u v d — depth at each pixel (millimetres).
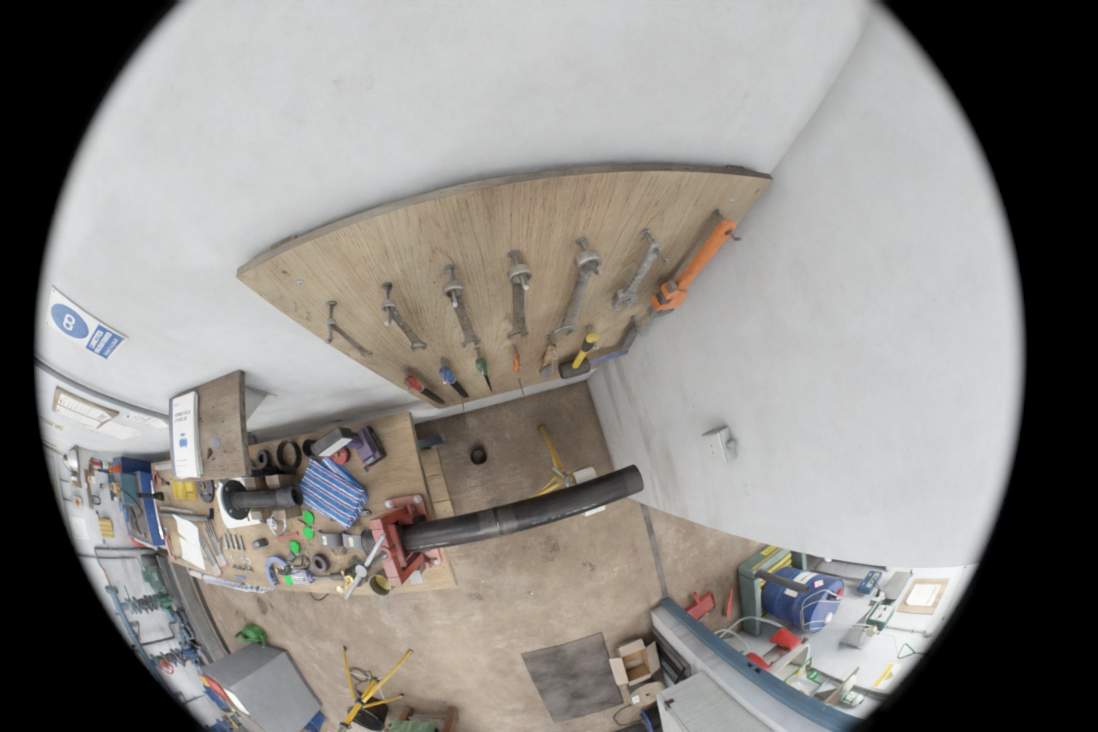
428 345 637
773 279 459
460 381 988
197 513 738
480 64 182
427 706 1116
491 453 1773
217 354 413
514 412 1853
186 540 663
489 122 246
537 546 1614
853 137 182
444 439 1770
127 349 221
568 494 816
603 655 1357
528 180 296
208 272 248
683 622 1165
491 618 1444
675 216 417
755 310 529
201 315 303
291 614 1257
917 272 157
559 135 280
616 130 284
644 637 1403
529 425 1834
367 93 173
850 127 177
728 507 709
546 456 1783
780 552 1400
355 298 396
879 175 169
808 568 1425
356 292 384
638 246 482
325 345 559
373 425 964
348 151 220
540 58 187
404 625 1375
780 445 505
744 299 554
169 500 709
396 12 112
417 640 1343
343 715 908
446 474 1720
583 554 1606
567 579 1551
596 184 323
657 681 1248
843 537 300
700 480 852
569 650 1374
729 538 1628
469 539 760
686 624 1129
